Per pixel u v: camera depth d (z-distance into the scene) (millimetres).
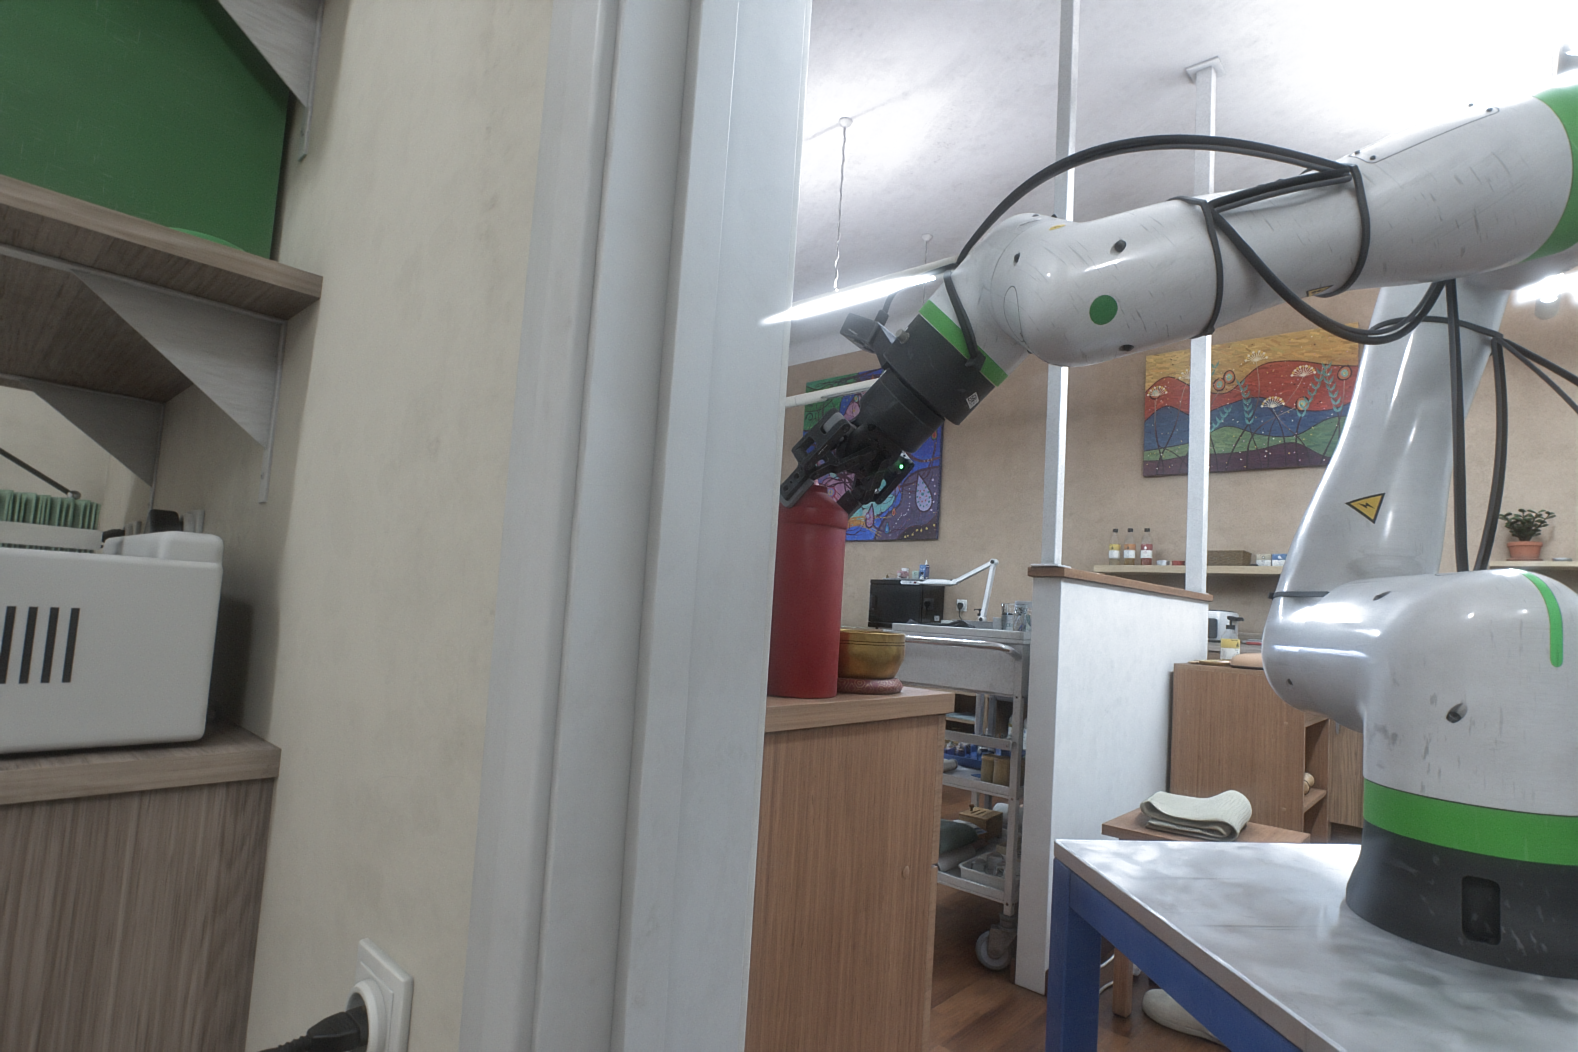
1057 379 2041
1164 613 2577
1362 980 455
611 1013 426
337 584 650
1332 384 4097
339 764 609
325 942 594
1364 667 587
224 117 840
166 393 1207
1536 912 486
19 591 608
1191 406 3014
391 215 650
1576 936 479
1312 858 703
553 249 431
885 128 3638
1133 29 2935
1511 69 3021
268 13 827
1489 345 722
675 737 445
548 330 426
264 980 679
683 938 463
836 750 753
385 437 609
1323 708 671
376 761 561
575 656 411
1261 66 3085
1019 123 3539
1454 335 606
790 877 705
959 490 5587
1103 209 4229
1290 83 3169
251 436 816
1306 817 2670
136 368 1068
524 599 416
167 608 676
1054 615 1986
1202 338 3010
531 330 438
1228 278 555
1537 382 3586
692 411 455
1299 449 4170
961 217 4413
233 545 893
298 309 796
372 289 663
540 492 417
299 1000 619
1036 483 5200
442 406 543
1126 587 2304
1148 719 2461
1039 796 1966
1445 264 571
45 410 1601
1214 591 4415
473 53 569
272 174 875
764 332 516
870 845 793
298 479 751
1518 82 3088
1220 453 4431
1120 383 4887
